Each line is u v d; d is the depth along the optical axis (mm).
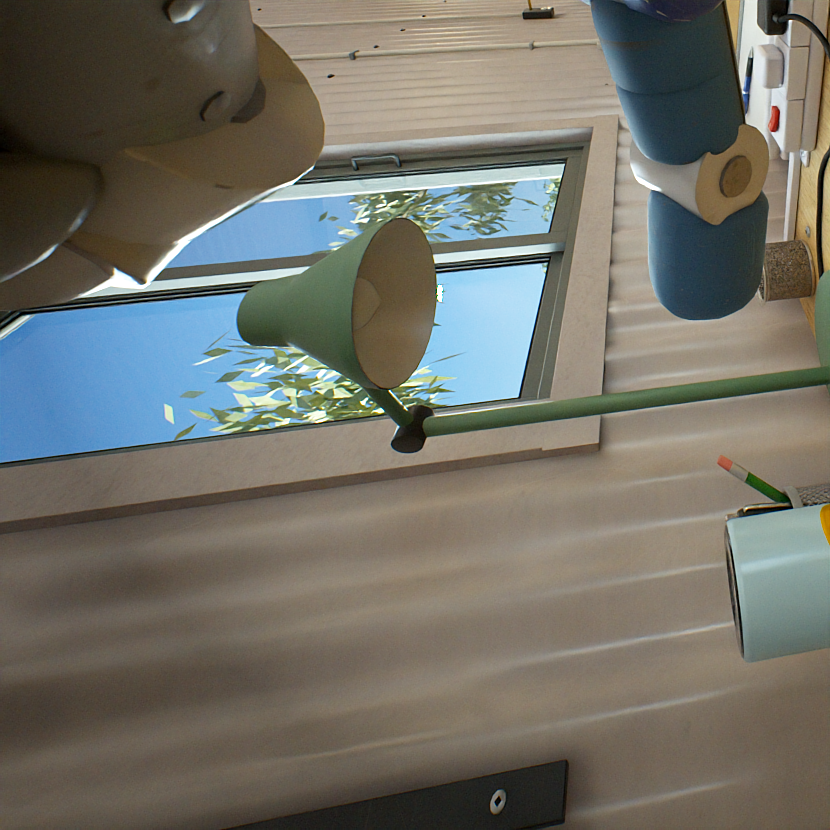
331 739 340
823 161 498
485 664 379
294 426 607
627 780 328
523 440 511
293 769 325
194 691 365
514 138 1150
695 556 424
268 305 330
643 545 441
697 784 327
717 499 472
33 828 307
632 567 418
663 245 78
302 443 512
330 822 299
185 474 487
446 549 443
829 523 272
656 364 602
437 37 1912
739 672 362
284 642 380
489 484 483
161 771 329
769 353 615
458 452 501
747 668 364
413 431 415
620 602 401
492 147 1154
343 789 319
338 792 318
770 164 1023
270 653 376
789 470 486
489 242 862
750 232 77
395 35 1908
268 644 379
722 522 459
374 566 434
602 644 387
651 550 434
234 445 512
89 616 408
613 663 376
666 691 354
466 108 1287
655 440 527
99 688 363
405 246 401
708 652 379
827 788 323
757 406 548
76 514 461
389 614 393
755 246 80
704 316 81
